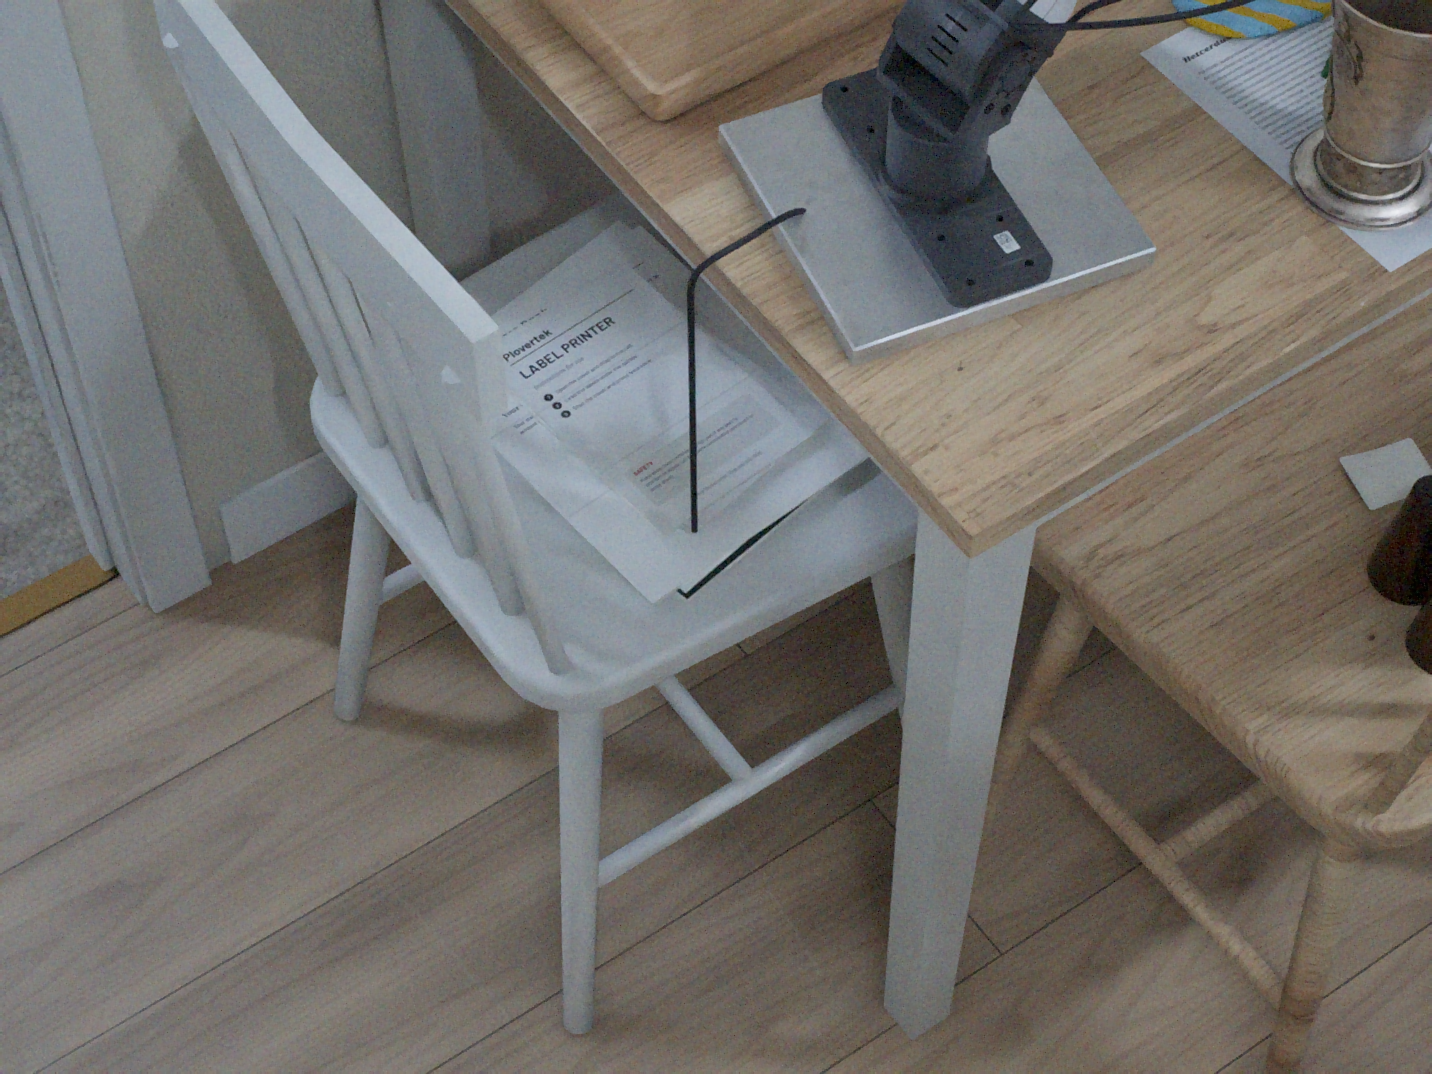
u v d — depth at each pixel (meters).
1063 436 1.622
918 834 1.953
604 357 1.996
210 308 2.234
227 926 2.262
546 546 1.925
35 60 1.922
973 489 1.599
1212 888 2.277
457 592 1.903
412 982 2.231
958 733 1.818
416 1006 2.218
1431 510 1.821
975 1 1.596
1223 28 1.816
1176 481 1.955
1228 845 2.301
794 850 2.301
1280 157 1.755
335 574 2.474
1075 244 1.689
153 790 2.340
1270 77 1.798
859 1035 2.200
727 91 1.794
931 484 1.601
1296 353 1.670
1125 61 1.808
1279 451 1.970
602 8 1.830
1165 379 1.647
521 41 1.823
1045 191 1.715
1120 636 1.891
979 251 1.672
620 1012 2.214
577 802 1.998
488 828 2.316
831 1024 2.206
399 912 2.269
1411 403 1.996
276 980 2.233
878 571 2.054
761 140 1.743
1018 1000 2.217
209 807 2.330
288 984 2.231
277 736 2.372
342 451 1.978
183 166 2.104
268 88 1.604
